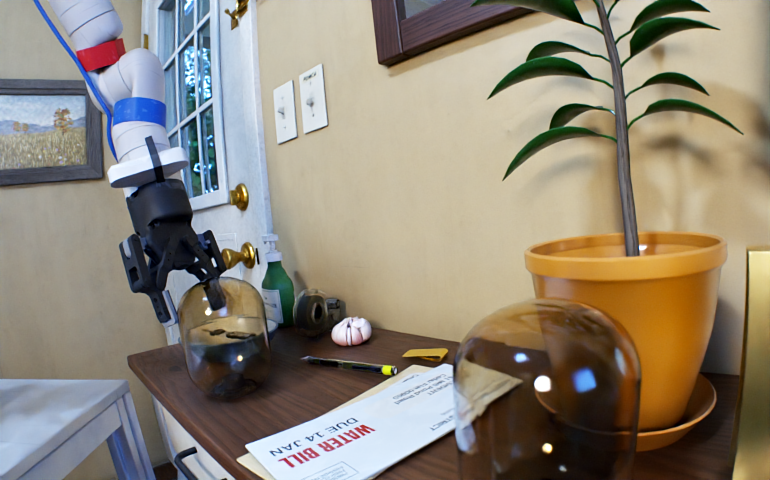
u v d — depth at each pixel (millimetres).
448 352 519
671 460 230
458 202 541
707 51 313
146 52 468
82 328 1368
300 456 297
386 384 433
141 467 507
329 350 575
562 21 409
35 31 1220
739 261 318
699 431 252
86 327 1380
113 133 453
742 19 285
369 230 666
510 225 492
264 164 865
